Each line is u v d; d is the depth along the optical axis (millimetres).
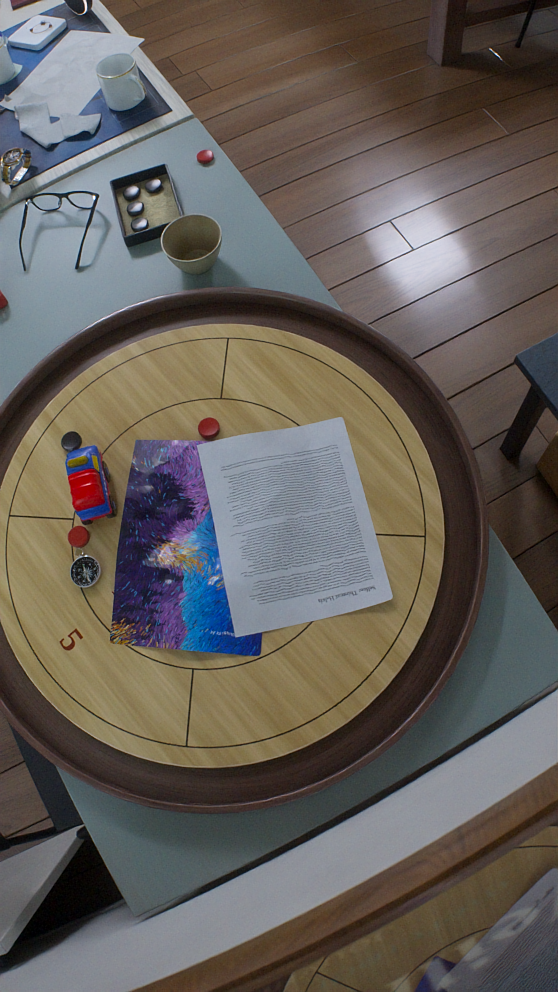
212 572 1003
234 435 1083
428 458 1054
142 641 990
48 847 1511
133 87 1313
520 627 991
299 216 2142
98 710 965
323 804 931
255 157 2235
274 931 321
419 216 2121
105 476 1044
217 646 979
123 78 1277
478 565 995
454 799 589
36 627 1006
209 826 929
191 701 963
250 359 1122
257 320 1159
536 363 1441
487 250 2069
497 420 1893
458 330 1986
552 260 2049
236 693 964
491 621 997
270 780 936
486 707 959
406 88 2317
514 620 995
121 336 1165
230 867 910
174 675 976
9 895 1206
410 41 2410
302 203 2159
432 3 2146
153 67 1402
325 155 2222
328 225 2126
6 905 1138
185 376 1119
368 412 1083
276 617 990
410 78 2335
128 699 968
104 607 1011
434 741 949
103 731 955
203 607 987
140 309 1153
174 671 977
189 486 1048
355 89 2325
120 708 964
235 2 2552
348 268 2069
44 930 1536
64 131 1333
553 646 980
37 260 1242
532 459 1853
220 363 1123
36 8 1536
